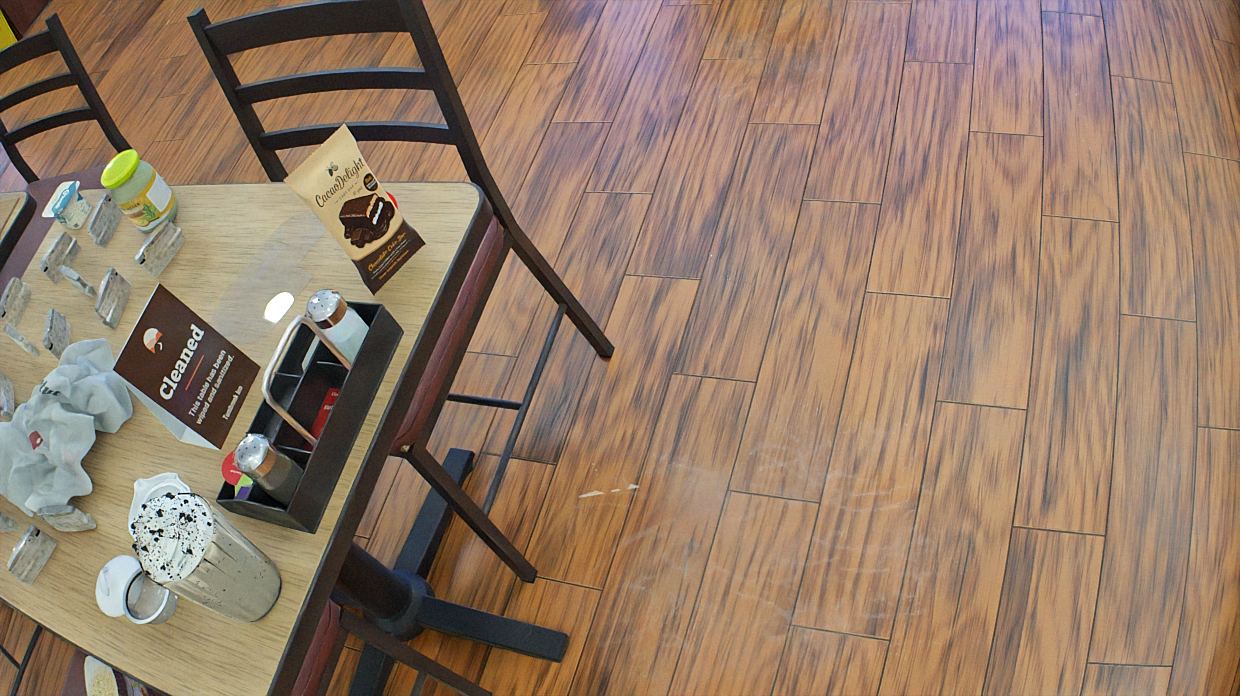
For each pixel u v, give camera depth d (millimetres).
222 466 901
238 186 1203
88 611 902
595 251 1963
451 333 1325
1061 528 1368
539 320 1910
